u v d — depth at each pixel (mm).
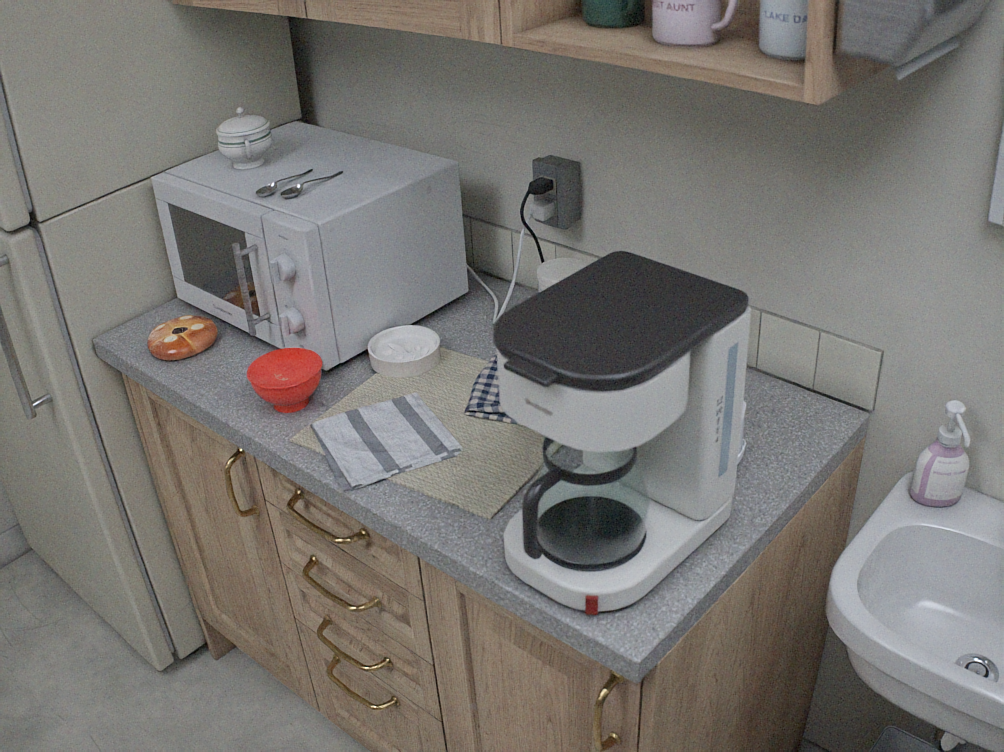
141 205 1855
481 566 1281
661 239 1654
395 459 1467
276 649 2032
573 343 1073
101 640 2424
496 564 1282
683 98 1498
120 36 1696
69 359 1845
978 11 1066
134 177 1822
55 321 1794
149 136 1816
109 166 1774
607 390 1030
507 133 1778
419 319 1829
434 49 1803
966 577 1389
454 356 1706
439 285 1810
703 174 1538
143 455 2050
